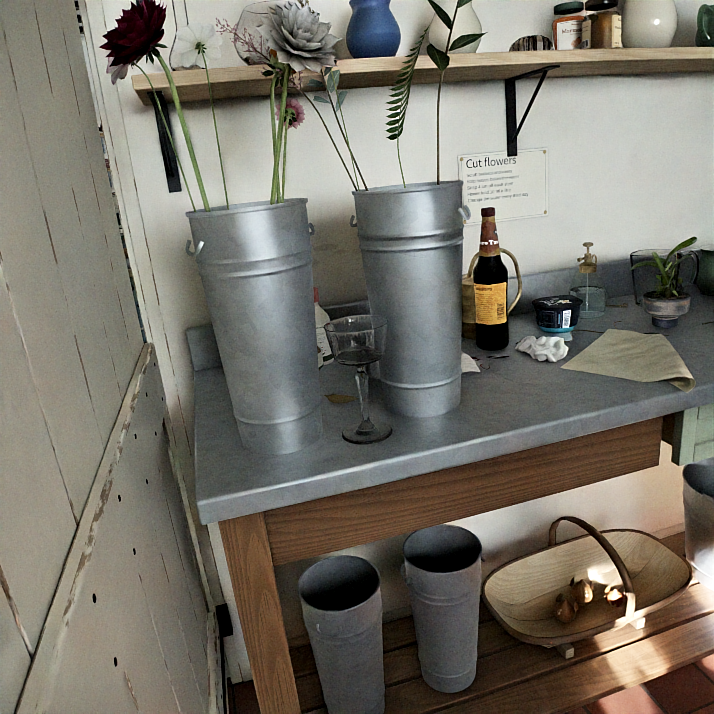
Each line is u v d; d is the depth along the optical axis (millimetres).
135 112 1063
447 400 890
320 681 1172
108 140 1088
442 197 781
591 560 1471
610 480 1638
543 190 1327
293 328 766
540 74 1196
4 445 408
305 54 587
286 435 809
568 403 882
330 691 1135
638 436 933
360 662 1094
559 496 1602
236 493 729
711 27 1189
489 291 1101
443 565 1282
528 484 899
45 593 431
